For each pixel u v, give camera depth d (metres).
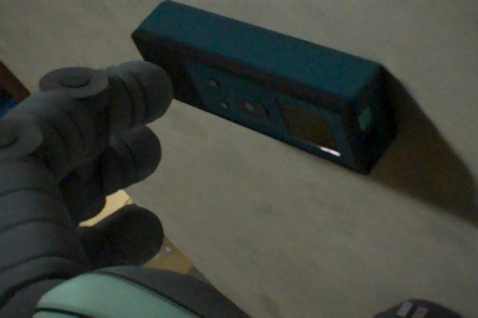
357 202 0.360
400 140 0.297
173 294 0.128
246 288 0.586
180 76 0.314
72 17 0.398
